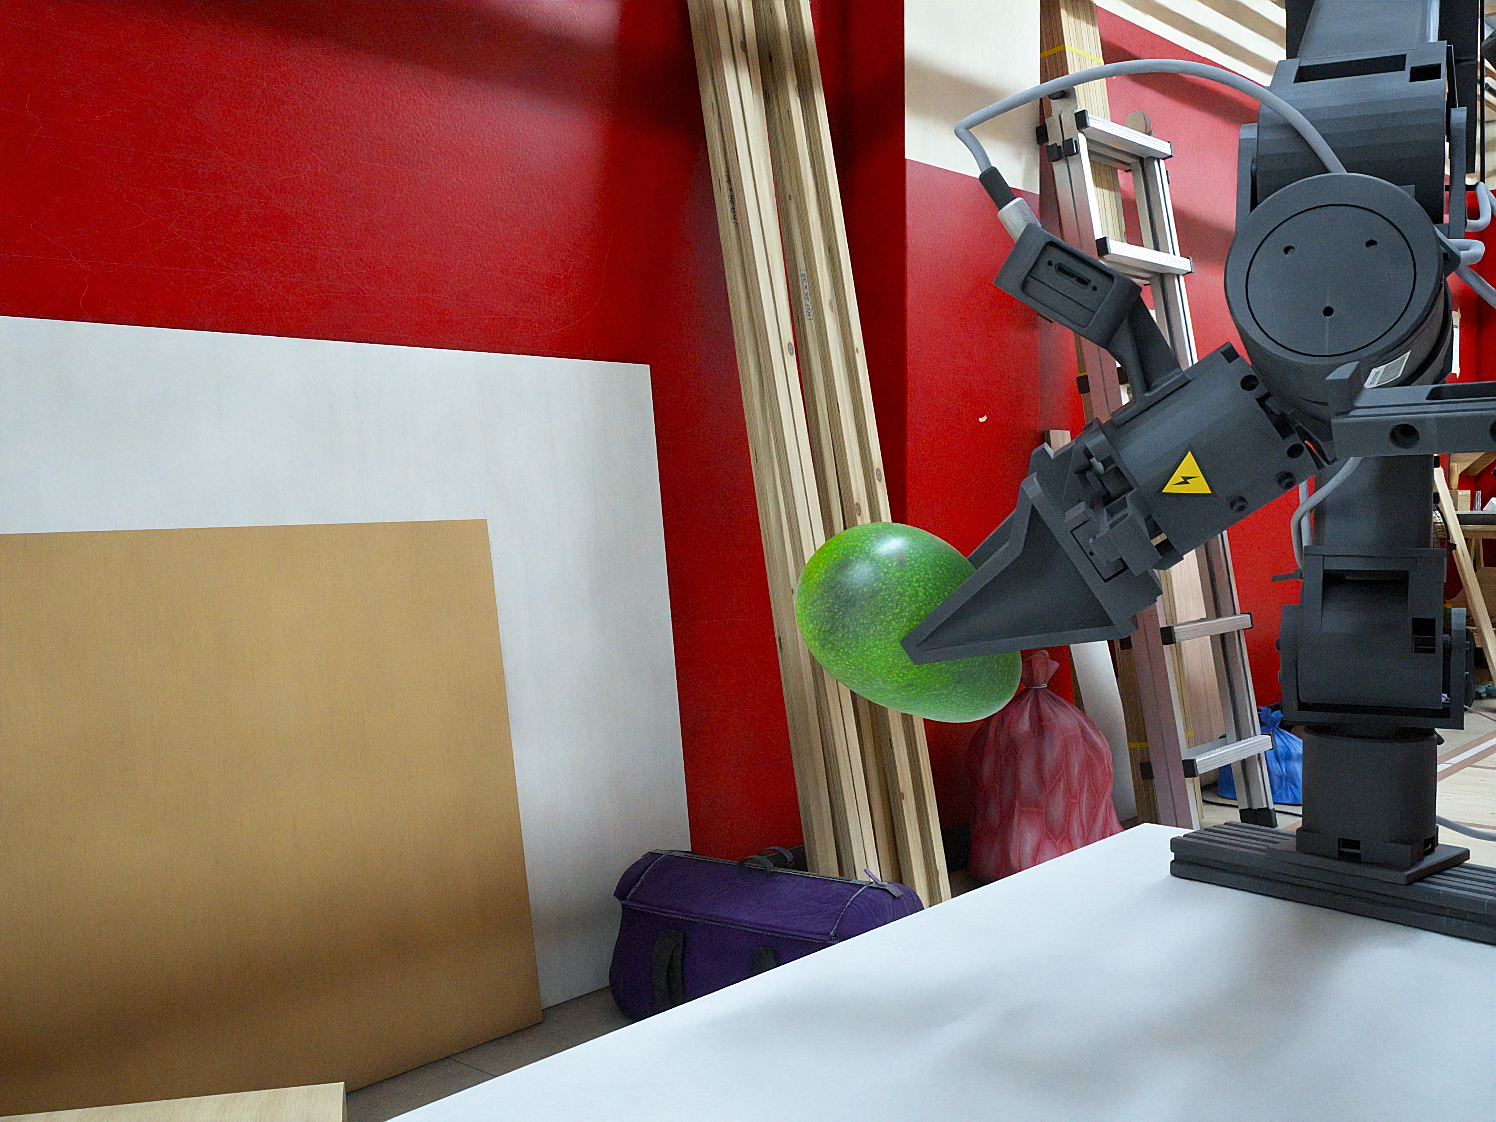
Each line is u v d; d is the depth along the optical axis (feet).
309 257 8.315
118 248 7.496
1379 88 1.712
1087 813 11.713
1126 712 13.584
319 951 7.900
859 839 9.650
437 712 8.641
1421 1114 1.630
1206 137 16.967
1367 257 1.495
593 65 9.878
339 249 8.459
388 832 8.301
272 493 8.042
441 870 8.535
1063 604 1.726
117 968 7.096
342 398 8.417
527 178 9.480
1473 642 20.430
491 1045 8.603
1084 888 2.542
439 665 8.689
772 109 10.607
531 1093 1.708
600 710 9.712
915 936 2.283
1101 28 15.053
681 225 10.550
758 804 11.361
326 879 7.980
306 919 7.865
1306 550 2.336
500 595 9.162
